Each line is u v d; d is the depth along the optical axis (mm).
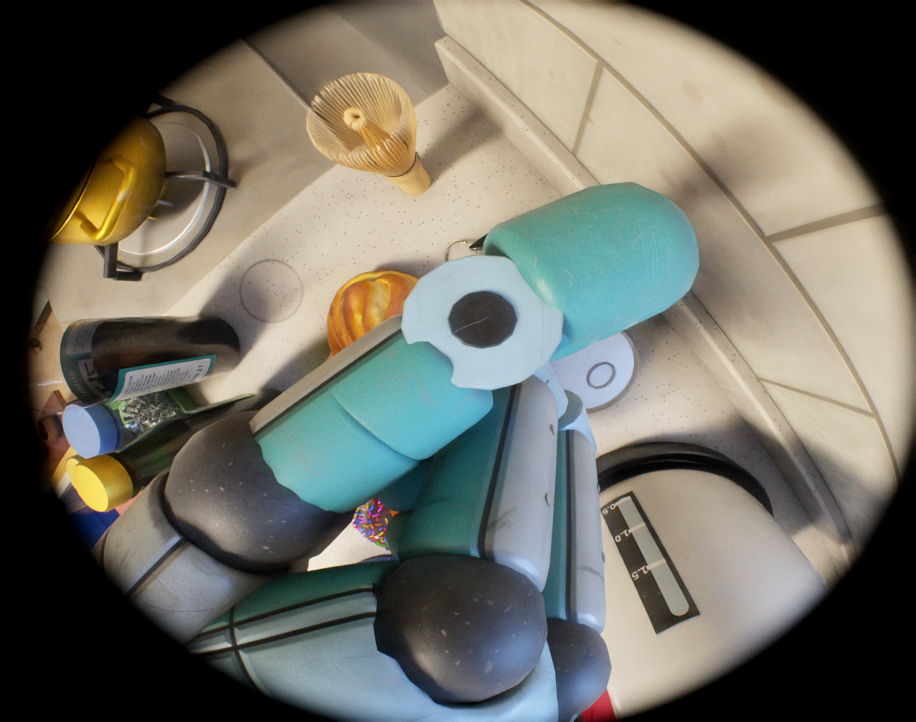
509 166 278
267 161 338
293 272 313
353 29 407
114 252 337
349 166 197
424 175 270
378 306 270
